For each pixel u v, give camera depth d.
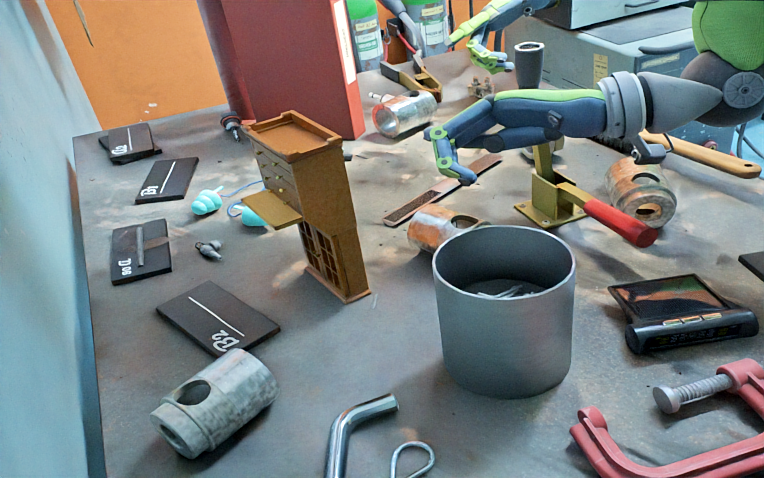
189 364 0.599
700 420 0.487
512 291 0.536
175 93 2.166
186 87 2.168
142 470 0.505
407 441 0.494
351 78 0.928
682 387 0.490
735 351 0.540
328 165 0.557
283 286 0.683
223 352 0.596
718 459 0.436
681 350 0.547
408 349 0.582
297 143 0.567
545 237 0.521
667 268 0.639
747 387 0.485
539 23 2.094
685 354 0.543
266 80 0.970
